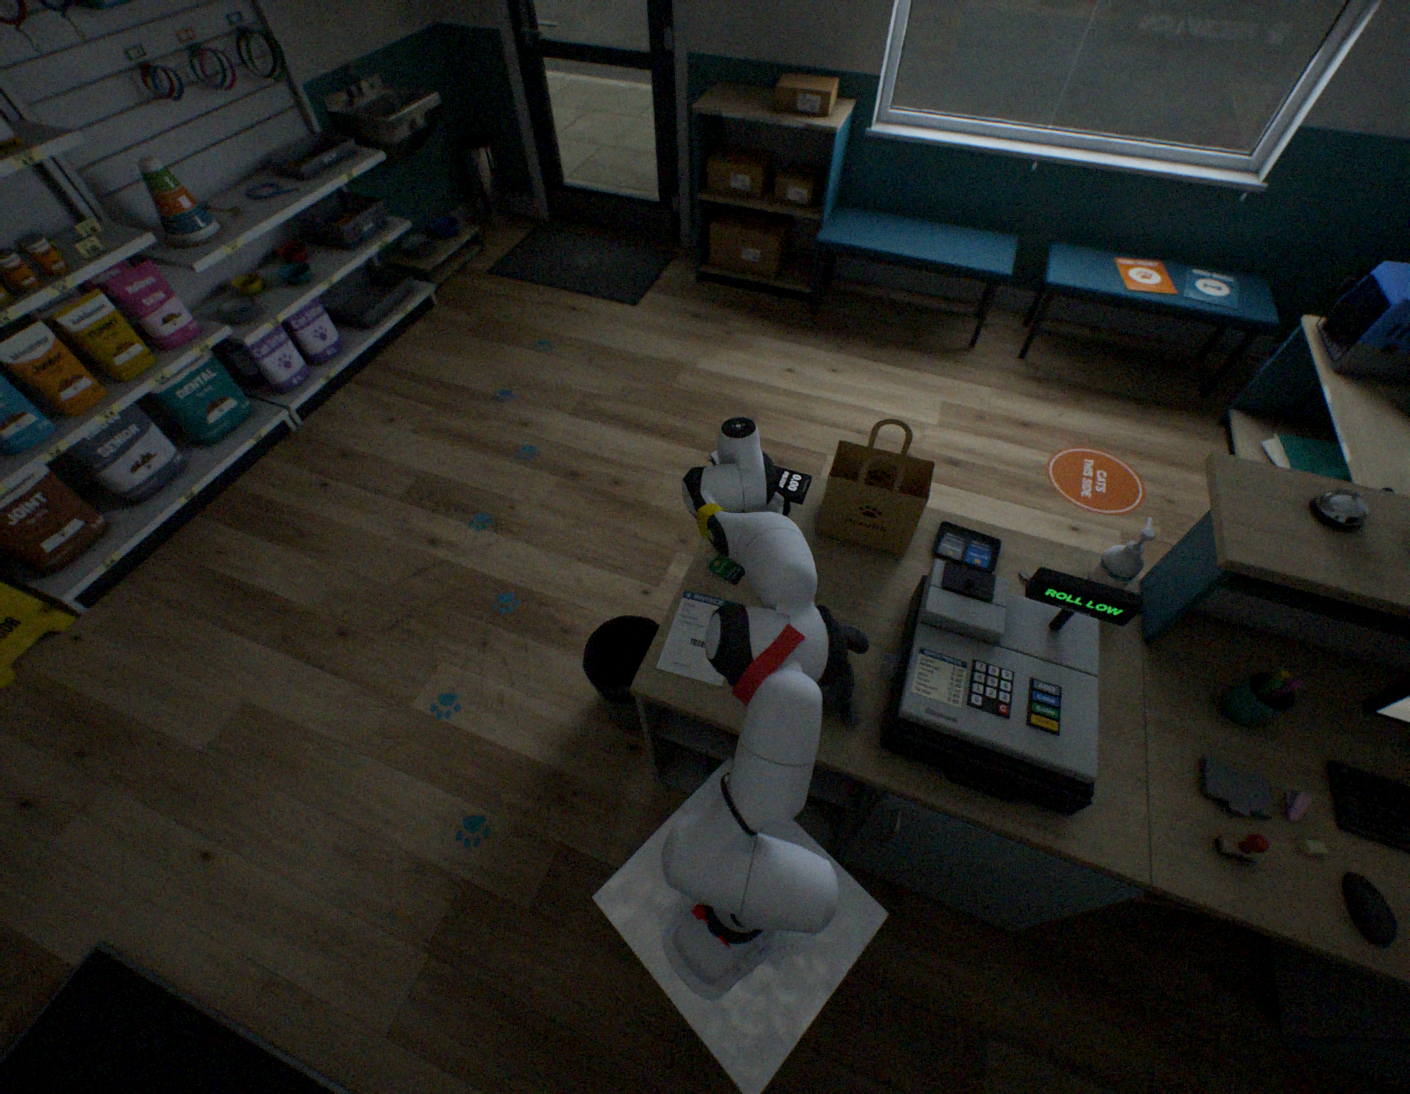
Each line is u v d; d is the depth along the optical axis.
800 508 1.634
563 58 3.380
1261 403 2.777
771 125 3.228
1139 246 3.051
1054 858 1.164
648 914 1.159
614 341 3.339
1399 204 2.601
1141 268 2.920
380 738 2.041
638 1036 1.575
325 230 2.941
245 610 2.339
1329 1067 1.531
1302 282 2.920
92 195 2.251
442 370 3.198
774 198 3.221
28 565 2.223
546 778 1.960
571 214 4.078
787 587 0.917
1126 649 1.382
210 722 2.077
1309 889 1.097
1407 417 2.123
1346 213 2.683
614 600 2.356
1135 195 2.906
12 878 1.799
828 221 3.221
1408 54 2.294
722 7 2.949
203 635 2.275
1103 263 2.958
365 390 3.106
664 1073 1.531
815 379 3.137
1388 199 2.602
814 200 3.201
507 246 3.950
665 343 3.325
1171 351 3.258
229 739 2.042
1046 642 1.244
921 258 3.005
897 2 2.764
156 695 2.136
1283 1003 1.530
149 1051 1.521
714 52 3.097
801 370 3.181
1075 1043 1.561
